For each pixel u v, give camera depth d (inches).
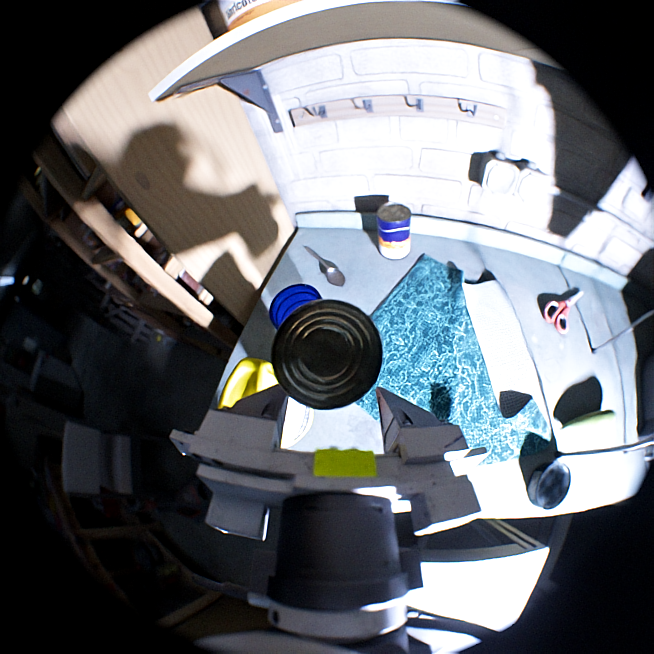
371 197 19.33
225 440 3.78
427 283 16.74
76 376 83.27
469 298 15.14
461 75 6.38
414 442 4.21
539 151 8.14
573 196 8.60
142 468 46.61
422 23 2.50
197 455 3.35
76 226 24.92
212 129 10.78
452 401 11.69
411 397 13.08
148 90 4.85
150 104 5.64
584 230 10.46
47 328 93.21
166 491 42.08
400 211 15.97
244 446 3.76
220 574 28.15
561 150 6.77
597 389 8.58
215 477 3.03
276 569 2.01
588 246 11.32
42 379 45.90
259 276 21.42
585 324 11.22
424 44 5.25
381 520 2.61
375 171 16.59
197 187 11.94
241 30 2.47
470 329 14.21
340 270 19.70
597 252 10.90
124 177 6.83
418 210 18.79
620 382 7.54
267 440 3.98
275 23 2.37
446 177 14.57
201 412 53.12
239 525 2.92
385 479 3.07
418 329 15.14
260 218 19.41
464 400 12.08
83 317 122.66
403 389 13.45
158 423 53.96
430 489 3.08
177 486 42.74
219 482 3.05
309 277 20.11
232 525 2.88
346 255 20.51
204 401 54.63
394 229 15.96
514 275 15.43
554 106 4.36
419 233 19.99
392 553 2.15
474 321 14.30
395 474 3.50
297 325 5.96
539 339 12.33
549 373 10.94
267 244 21.46
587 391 8.98
